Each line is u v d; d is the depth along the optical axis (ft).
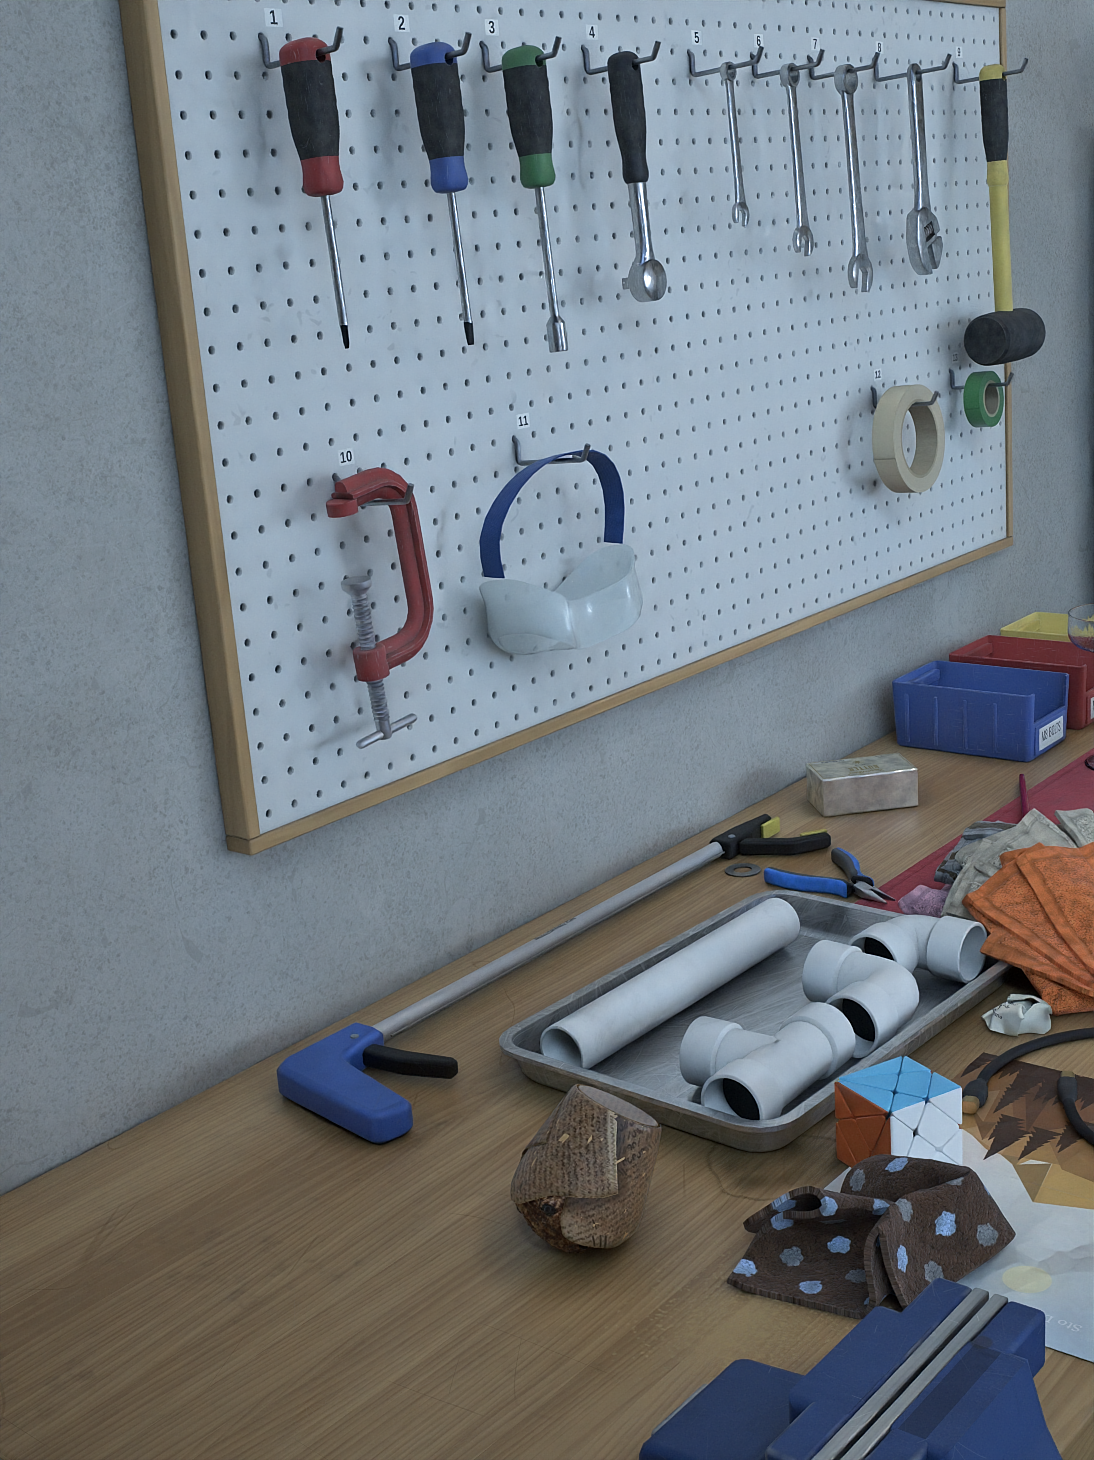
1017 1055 4.116
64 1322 3.393
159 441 4.007
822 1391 2.374
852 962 4.360
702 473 5.499
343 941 4.645
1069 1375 3.007
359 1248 3.571
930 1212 3.267
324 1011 4.620
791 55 5.616
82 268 3.797
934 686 6.402
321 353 4.237
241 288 4.028
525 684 4.960
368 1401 3.092
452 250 4.539
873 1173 3.486
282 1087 4.190
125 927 4.090
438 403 4.565
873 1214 3.348
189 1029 4.274
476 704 4.811
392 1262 3.513
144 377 3.955
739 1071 3.814
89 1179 3.923
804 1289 3.288
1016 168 7.083
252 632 4.172
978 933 4.555
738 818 5.933
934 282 6.492
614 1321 3.266
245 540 4.124
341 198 4.228
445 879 4.925
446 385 4.588
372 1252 3.553
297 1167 3.907
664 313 5.257
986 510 7.020
